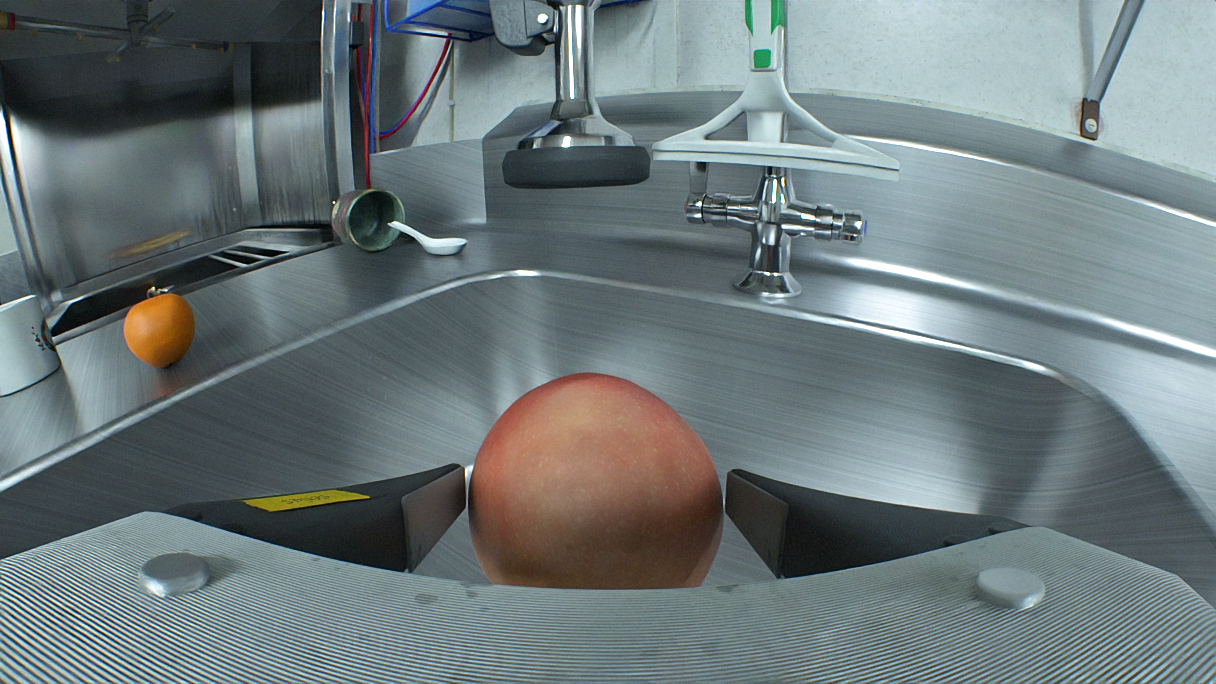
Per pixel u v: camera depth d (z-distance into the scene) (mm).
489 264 452
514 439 108
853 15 371
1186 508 91
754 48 273
